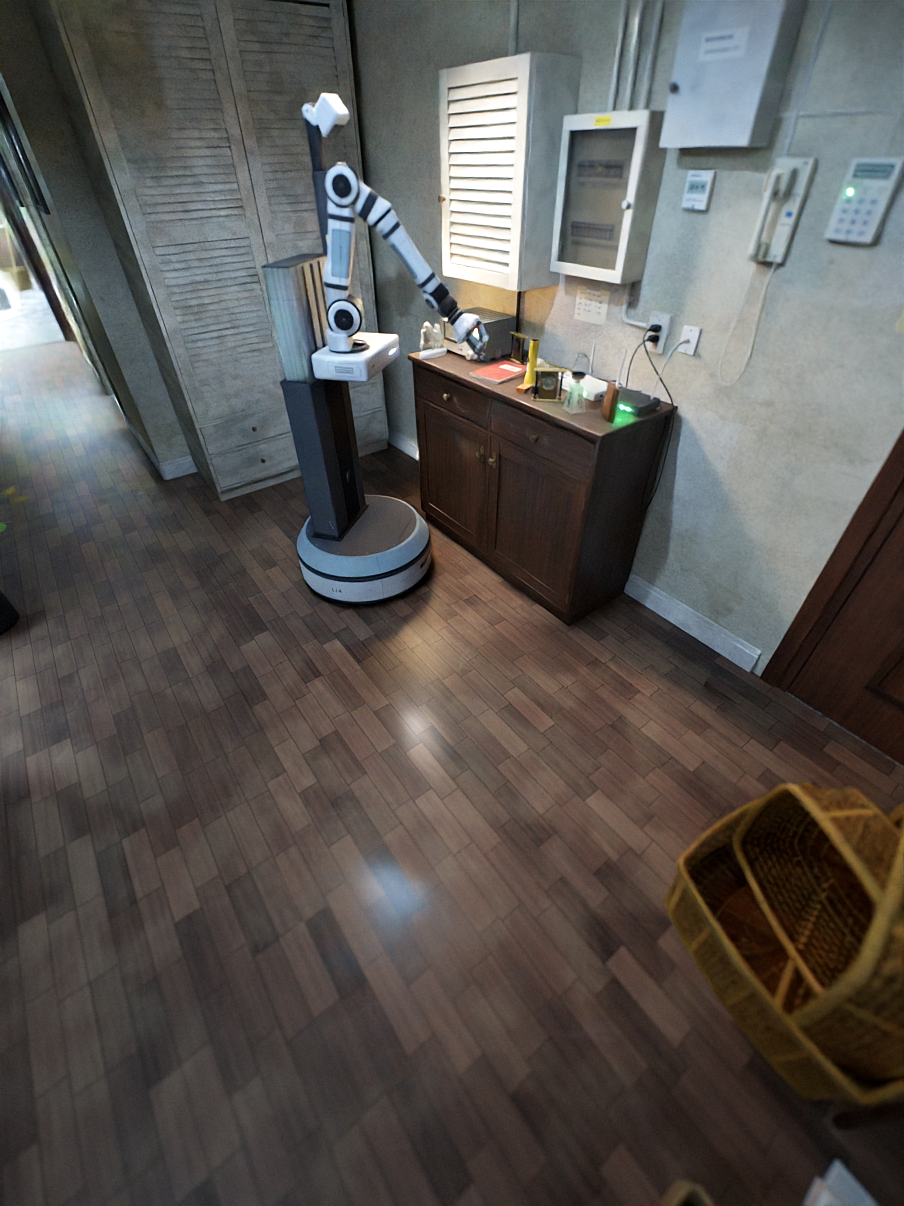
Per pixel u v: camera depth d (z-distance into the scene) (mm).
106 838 1515
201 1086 1101
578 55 1554
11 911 1366
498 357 2166
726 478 1737
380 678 1969
